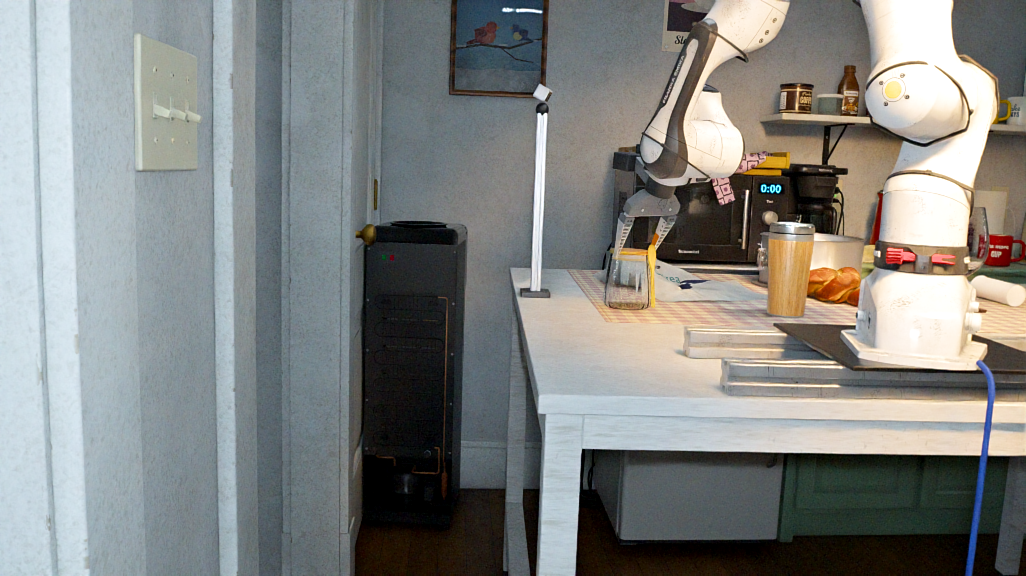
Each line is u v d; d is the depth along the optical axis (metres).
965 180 1.102
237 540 1.005
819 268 1.892
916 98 1.031
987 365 1.055
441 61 2.844
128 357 0.649
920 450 1.066
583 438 1.049
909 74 1.033
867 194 3.005
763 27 1.324
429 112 2.865
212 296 0.957
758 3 1.305
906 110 1.042
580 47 2.868
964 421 1.052
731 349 1.256
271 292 2.097
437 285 2.567
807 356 1.260
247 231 1.022
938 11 1.084
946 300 1.064
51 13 0.529
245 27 0.980
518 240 2.944
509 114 2.883
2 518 0.565
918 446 1.065
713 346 1.261
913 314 1.058
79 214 0.556
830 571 2.477
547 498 1.058
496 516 2.802
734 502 2.544
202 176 0.906
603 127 2.910
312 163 2.022
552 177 2.922
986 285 1.975
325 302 2.069
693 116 1.466
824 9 2.905
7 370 0.552
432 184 2.898
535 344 1.319
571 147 2.913
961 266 1.102
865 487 2.648
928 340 1.048
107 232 0.603
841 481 2.637
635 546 2.611
